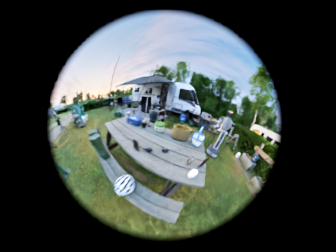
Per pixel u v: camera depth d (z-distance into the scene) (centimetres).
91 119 187.9
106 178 40.4
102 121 206.5
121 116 312.6
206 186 53.1
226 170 71.3
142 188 34.0
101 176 36.9
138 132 77.6
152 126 100.7
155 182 70.4
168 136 81.8
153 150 55.2
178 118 445.0
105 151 46.7
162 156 50.2
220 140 113.7
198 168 38.5
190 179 29.4
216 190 36.0
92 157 54.2
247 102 345.3
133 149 50.1
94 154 63.8
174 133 74.7
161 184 67.8
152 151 53.7
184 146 67.8
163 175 32.9
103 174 42.9
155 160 44.9
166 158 48.7
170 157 50.3
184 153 56.4
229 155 121.3
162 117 262.1
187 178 30.5
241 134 145.6
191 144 71.5
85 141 69.8
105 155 45.6
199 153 56.7
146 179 72.3
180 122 373.3
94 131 41.6
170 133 89.8
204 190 46.6
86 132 97.9
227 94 584.9
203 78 822.6
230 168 70.8
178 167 40.7
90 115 230.0
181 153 56.2
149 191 32.5
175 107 427.6
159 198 26.4
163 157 49.3
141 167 93.1
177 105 416.8
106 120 226.2
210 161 114.9
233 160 93.2
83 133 84.3
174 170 37.8
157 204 19.6
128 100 842.2
